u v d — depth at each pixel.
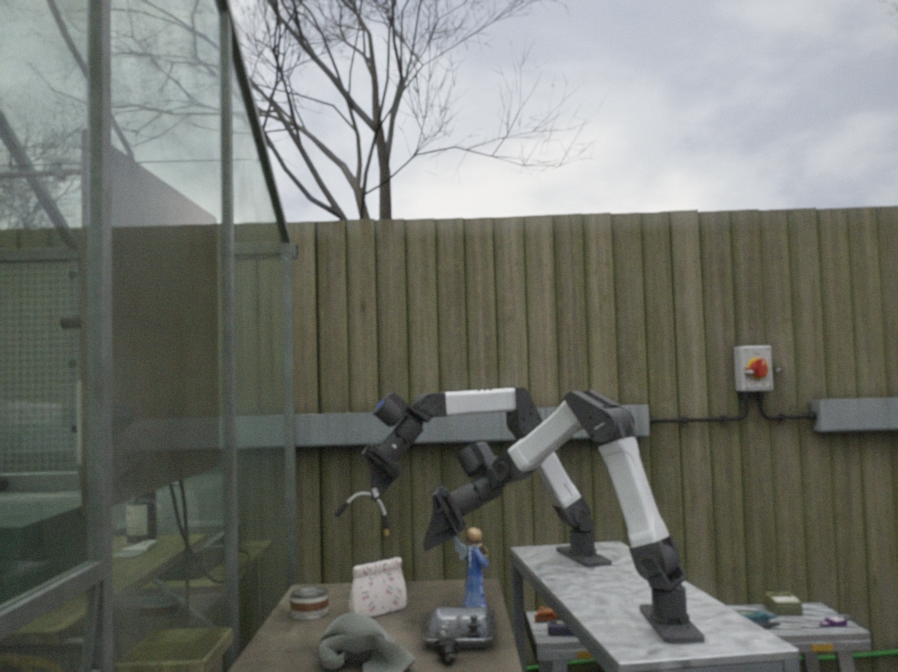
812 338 2.693
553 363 2.679
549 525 2.651
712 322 2.698
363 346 2.682
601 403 1.558
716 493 2.665
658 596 1.423
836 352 2.694
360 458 2.662
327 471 2.659
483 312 2.691
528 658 2.623
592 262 2.707
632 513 1.466
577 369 2.681
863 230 2.718
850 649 2.206
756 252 2.707
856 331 2.702
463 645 1.409
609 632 1.408
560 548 2.053
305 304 2.687
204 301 1.557
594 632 1.410
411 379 2.682
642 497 1.458
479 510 2.655
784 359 2.687
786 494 2.662
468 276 2.703
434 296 2.689
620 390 2.686
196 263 1.513
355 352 2.684
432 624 1.523
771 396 2.685
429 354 2.680
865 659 2.630
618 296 2.703
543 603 2.639
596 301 2.698
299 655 1.407
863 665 2.629
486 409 1.913
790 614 2.373
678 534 2.650
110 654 1.031
